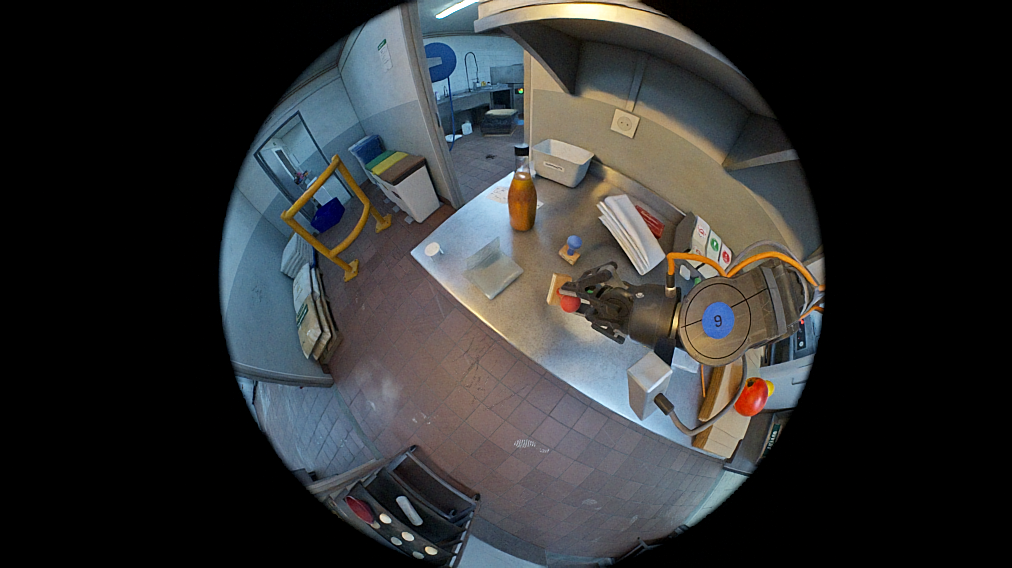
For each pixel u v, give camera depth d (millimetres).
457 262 428
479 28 98
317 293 1144
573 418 943
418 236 1617
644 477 604
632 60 173
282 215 483
